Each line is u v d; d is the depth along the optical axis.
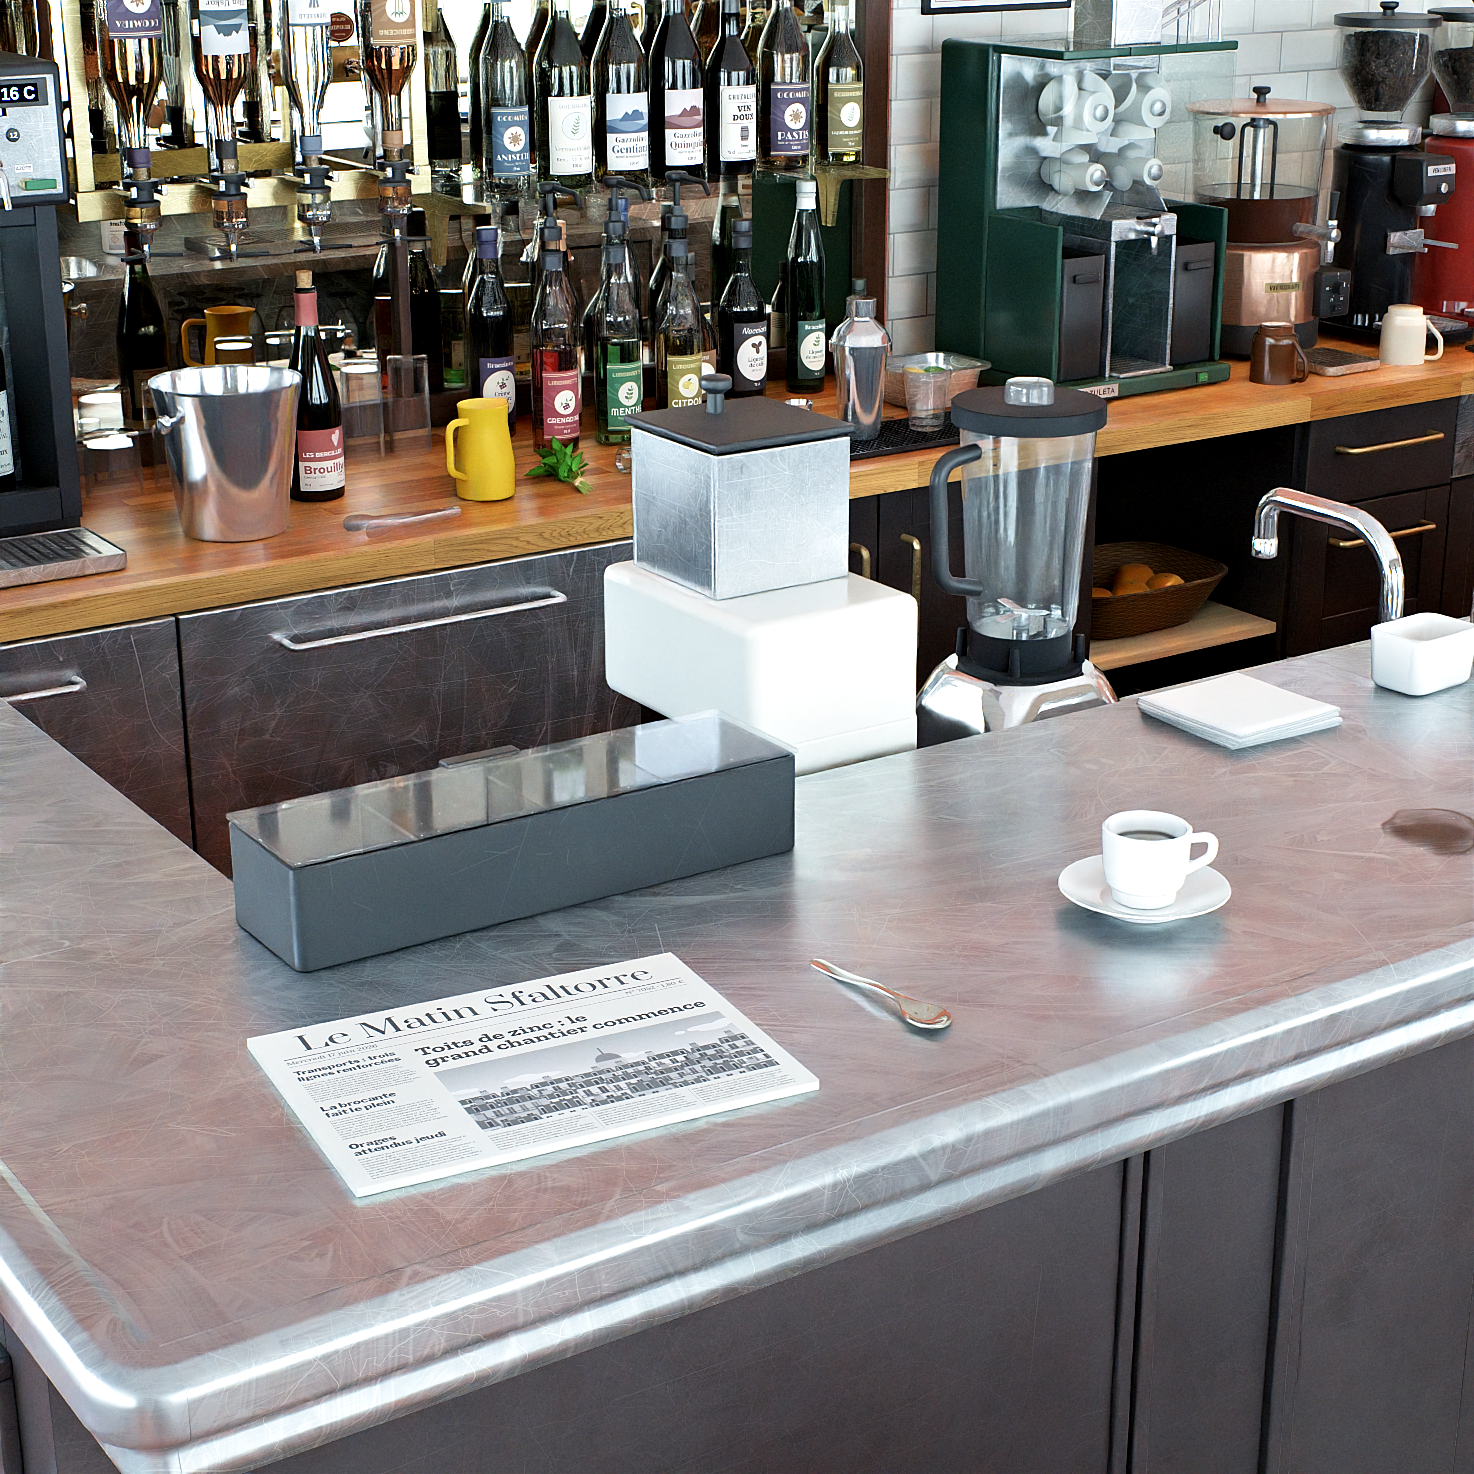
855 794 2.033
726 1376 1.862
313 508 3.609
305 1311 1.321
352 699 3.434
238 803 3.382
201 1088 1.562
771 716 2.077
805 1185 1.462
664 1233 1.413
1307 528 4.394
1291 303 4.553
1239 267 4.527
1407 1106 2.221
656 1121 1.513
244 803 3.387
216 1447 1.310
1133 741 2.149
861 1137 1.494
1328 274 4.564
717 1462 1.881
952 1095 1.543
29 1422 1.607
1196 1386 2.166
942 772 2.080
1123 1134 1.626
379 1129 1.500
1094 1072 1.579
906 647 2.135
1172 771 2.081
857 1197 1.485
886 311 4.549
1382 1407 2.322
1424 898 1.835
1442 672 2.259
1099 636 4.359
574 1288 1.387
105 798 2.027
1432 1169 2.266
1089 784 2.053
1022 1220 1.990
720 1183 1.444
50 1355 1.314
